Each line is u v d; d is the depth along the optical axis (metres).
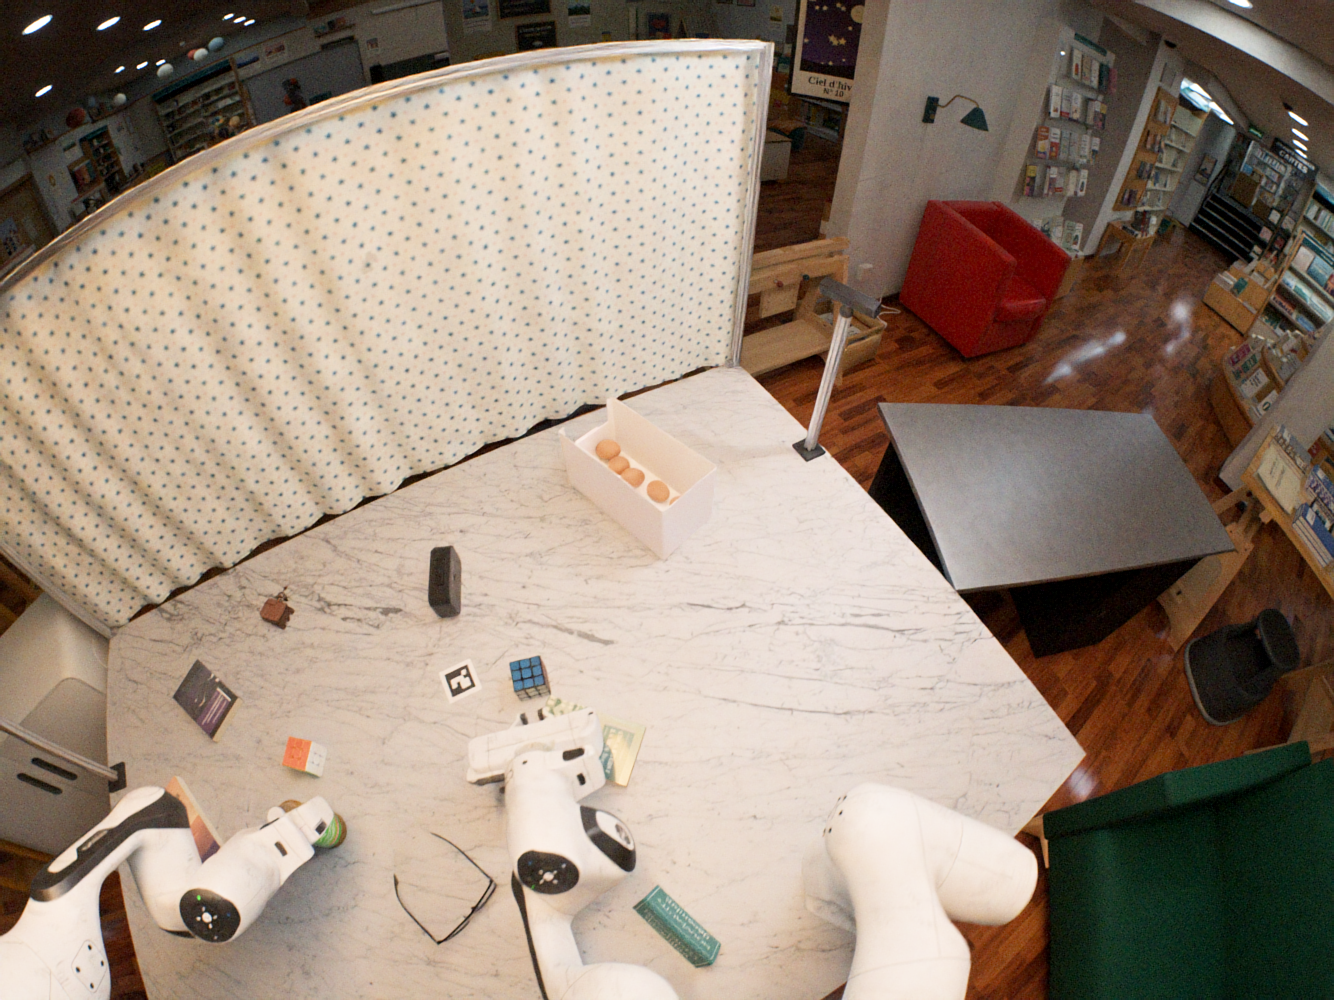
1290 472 1.232
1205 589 1.663
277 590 1.007
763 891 0.715
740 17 5.950
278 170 0.597
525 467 1.229
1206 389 2.977
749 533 1.128
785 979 0.627
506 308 1.034
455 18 4.839
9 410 0.481
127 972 0.818
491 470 1.223
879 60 1.802
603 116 0.828
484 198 0.835
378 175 0.705
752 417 1.342
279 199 0.634
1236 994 0.575
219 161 0.524
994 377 2.760
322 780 0.779
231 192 0.570
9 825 0.584
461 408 1.149
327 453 1.025
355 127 0.625
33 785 0.659
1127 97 2.772
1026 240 2.595
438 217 0.810
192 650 0.899
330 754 0.810
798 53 2.133
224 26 4.568
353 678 0.904
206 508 0.914
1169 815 1.008
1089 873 0.995
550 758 0.638
